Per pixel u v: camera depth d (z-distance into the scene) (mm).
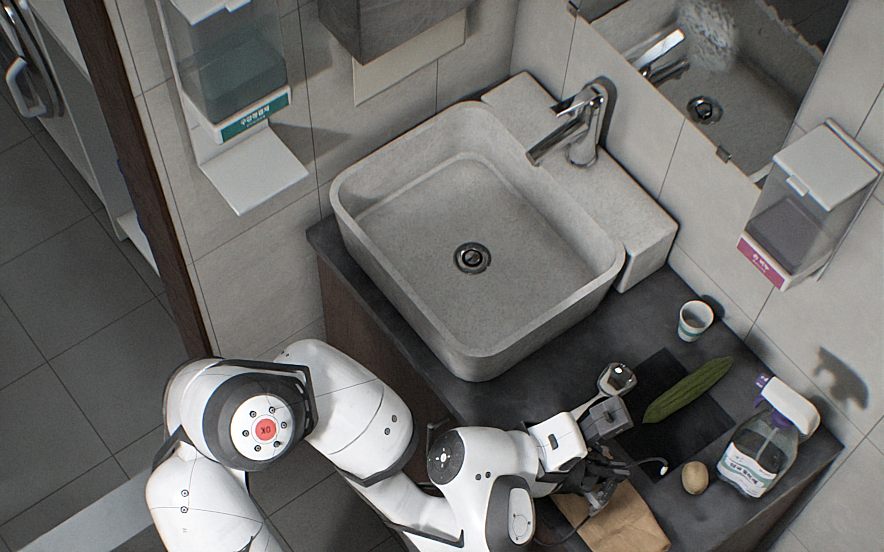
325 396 1286
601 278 1830
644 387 1888
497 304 1931
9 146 2983
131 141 1641
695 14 1556
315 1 1610
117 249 2863
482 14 1877
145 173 1686
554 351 1915
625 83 1791
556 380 1894
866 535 1947
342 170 1973
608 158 1921
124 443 2658
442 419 1968
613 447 1848
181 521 1247
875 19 1320
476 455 1437
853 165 1439
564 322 1874
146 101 1555
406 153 1957
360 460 1337
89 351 2751
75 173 2952
